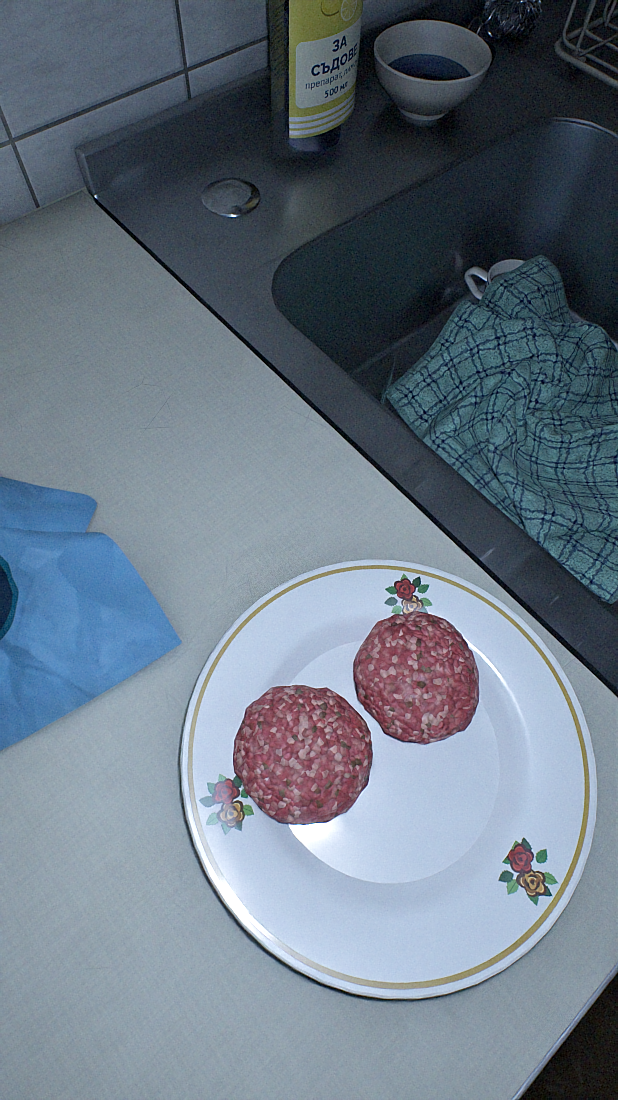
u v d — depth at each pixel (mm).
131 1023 249
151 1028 248
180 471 368
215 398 394
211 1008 251
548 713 289
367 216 484
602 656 323
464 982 239
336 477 369
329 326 545
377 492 365
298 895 254
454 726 282
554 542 493
